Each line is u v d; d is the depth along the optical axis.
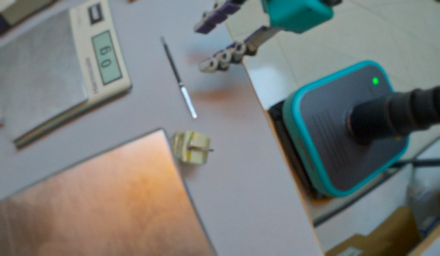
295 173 1.317
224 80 0.443
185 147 0.336
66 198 0.152
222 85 0.442
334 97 1.131
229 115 0.442
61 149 0.355
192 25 0.433
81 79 0.331
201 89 0.431
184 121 0.420
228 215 0.429
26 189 0.142
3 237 0.129
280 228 0.453
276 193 0.455
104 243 0.158
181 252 0.174
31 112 0.301
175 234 0.174
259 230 0.442
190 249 0.176
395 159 1.216
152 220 0.170
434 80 1.706
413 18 1.705
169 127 0.412
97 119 0.377
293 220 0.461
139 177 0.170
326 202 1.357
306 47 1.389
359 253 0.963
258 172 0.449
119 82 0.359
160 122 0.408
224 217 0.427
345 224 1.132
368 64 1.206
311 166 1.120
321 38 1.423
